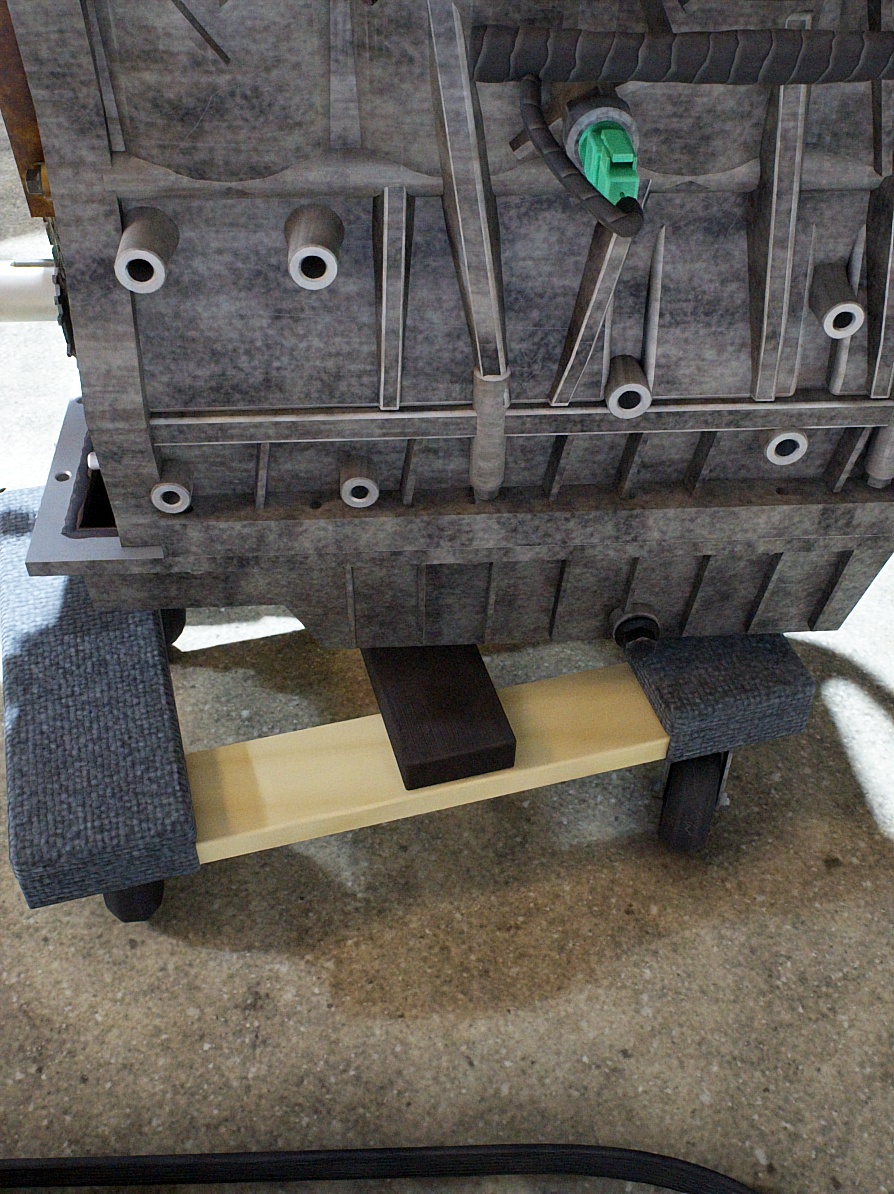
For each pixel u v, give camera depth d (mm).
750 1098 657
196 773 667
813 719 851
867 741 838
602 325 534
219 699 854
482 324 515
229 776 666
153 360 528
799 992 702
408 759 646
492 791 676
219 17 438
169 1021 682
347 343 530
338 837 773
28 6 431
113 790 627
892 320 529
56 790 626
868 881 757
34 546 593
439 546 596
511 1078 662
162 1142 634
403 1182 622
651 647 674
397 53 454
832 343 556
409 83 461
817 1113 651
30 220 1355
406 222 498
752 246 518
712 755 735
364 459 577
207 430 545
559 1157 612
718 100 472
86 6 442
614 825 784
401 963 710
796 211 497
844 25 463
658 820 787
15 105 512
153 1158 602
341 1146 634
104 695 673
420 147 479
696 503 591
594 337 526
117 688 677
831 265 534
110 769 637
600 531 596
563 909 738
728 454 593
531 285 524
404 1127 642
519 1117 647
